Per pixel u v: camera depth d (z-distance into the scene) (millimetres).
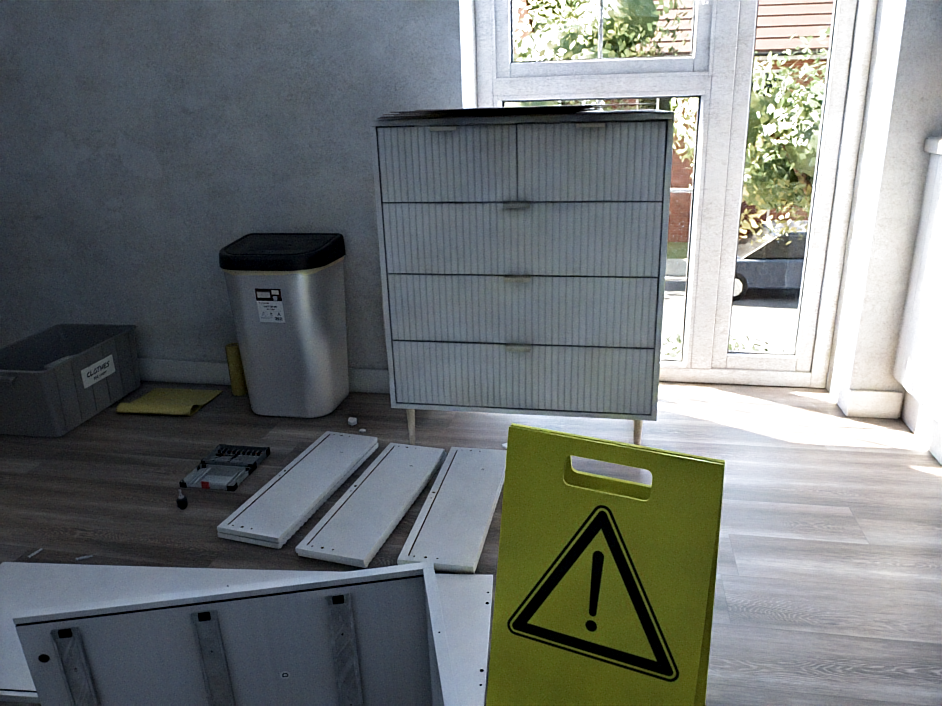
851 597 1484
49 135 2574
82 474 2100
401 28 2213
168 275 2671
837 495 1870
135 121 2490
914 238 2125
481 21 2374
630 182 1801
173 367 2787
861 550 1638
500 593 1034
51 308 2829
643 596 941
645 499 982
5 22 2460
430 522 1747
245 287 2292
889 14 2048
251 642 992
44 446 2288
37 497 1977
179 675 990
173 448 2252
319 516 1851
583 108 1730
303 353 2349
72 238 2700
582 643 984
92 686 963
